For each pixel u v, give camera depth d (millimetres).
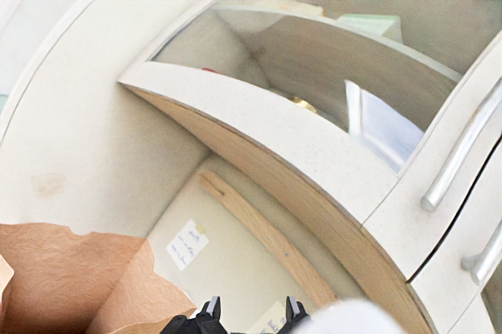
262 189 521
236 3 172
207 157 609
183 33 240
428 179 84
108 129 396
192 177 647
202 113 215
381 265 150
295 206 344
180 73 216
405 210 106
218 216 606
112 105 352
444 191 59
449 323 86
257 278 552
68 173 430
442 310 91
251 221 531
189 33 243
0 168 315
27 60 593
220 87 186
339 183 137
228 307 608
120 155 469
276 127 160
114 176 510
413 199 99
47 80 230
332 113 350
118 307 437
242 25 213
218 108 192
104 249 342
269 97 157
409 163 95
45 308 356
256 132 172
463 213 65
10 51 453
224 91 184
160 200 670
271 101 157
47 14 352
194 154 584
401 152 242
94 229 614
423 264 106
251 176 484
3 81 616
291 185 226
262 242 520
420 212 97
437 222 87
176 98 224
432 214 89
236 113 181
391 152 276
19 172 352
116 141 432
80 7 116
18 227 214
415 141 175
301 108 144
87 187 491
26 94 229
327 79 241
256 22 182
